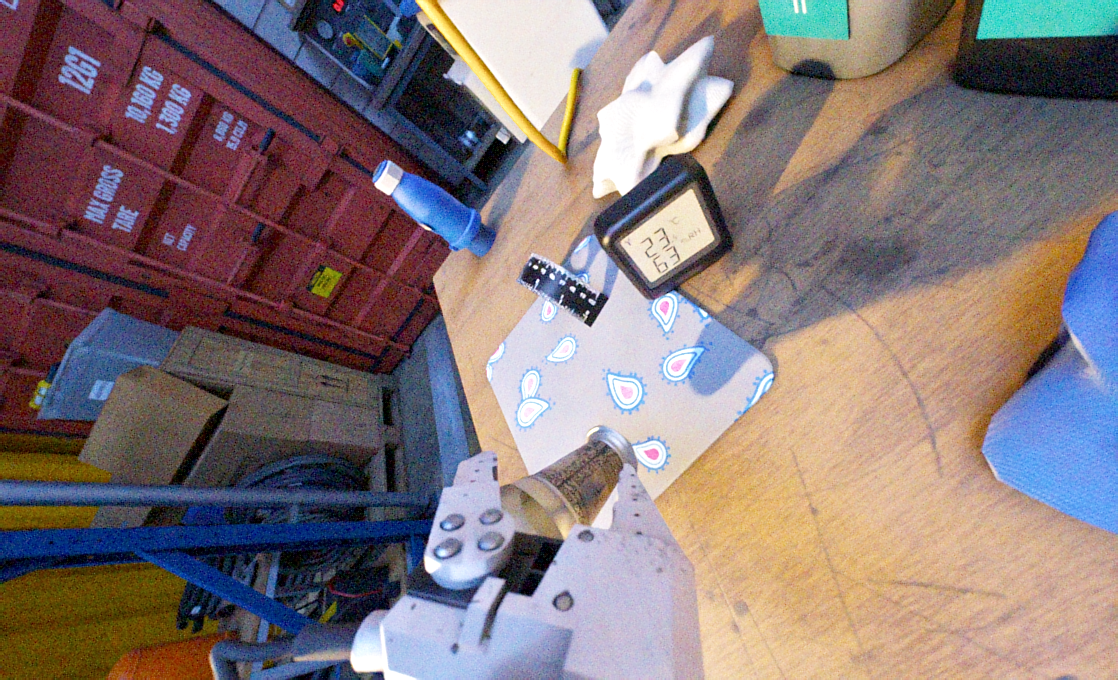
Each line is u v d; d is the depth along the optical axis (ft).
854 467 0.516
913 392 0.504
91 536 3.016
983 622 0.398
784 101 0.825
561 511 0.423
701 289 0.789
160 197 5.247
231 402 5.526
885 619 0.445
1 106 4.184
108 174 4.870
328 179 6.056
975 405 0.461
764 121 0.842
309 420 6.210
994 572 0.405
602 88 1.414
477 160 8.646
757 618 0.526
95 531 3.051
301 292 6.865
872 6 0.603
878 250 0.594
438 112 9.424
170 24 4.450
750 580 0.547
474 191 9.787
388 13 7.581
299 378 6.753
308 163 5.734
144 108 4.660
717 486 0.624
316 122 5.716
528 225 1.405
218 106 5.001
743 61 0.958
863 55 0.674
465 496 0.335
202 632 6.417
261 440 5.521
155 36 4.351
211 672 3.375
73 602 5.728
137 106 4.625
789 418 0.591
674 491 0.669
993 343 0.470
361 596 4.562
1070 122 0.498
